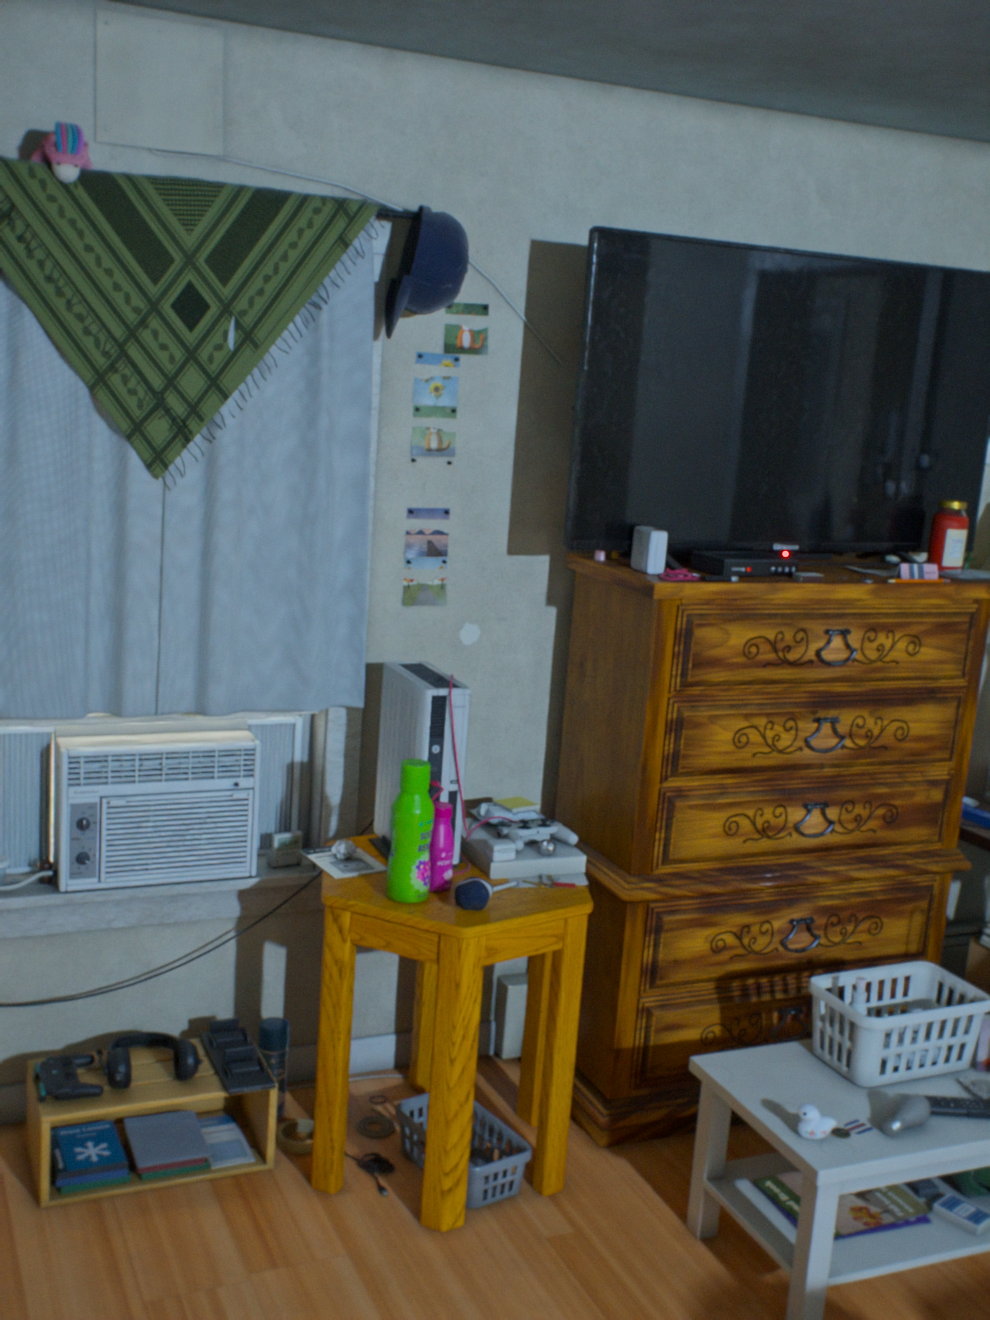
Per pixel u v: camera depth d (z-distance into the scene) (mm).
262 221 2796
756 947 3227
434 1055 2775
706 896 3167
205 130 2809
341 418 2982
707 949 3174
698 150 3253
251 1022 3295
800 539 3277
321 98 2901
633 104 3167
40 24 2675
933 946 3469
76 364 2721
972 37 2465
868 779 3263
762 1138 3269
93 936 3101
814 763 3177
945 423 3387
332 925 2824
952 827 3408
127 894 3048
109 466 2831
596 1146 3183
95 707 2933
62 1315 2528
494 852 2949
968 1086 2793
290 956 3297
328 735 3195
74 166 2615
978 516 3806
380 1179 2997
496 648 3330
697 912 3146
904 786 3299
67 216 2659
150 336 2762
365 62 2920
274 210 2801
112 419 2771
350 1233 2811
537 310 3185
